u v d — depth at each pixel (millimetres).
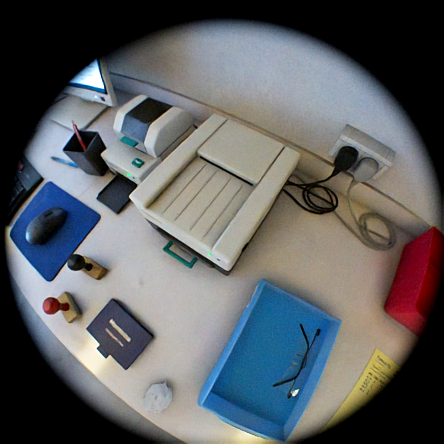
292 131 433
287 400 308
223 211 314
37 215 424
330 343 318
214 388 314
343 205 465
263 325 355
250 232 288
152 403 278
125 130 407
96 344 336
